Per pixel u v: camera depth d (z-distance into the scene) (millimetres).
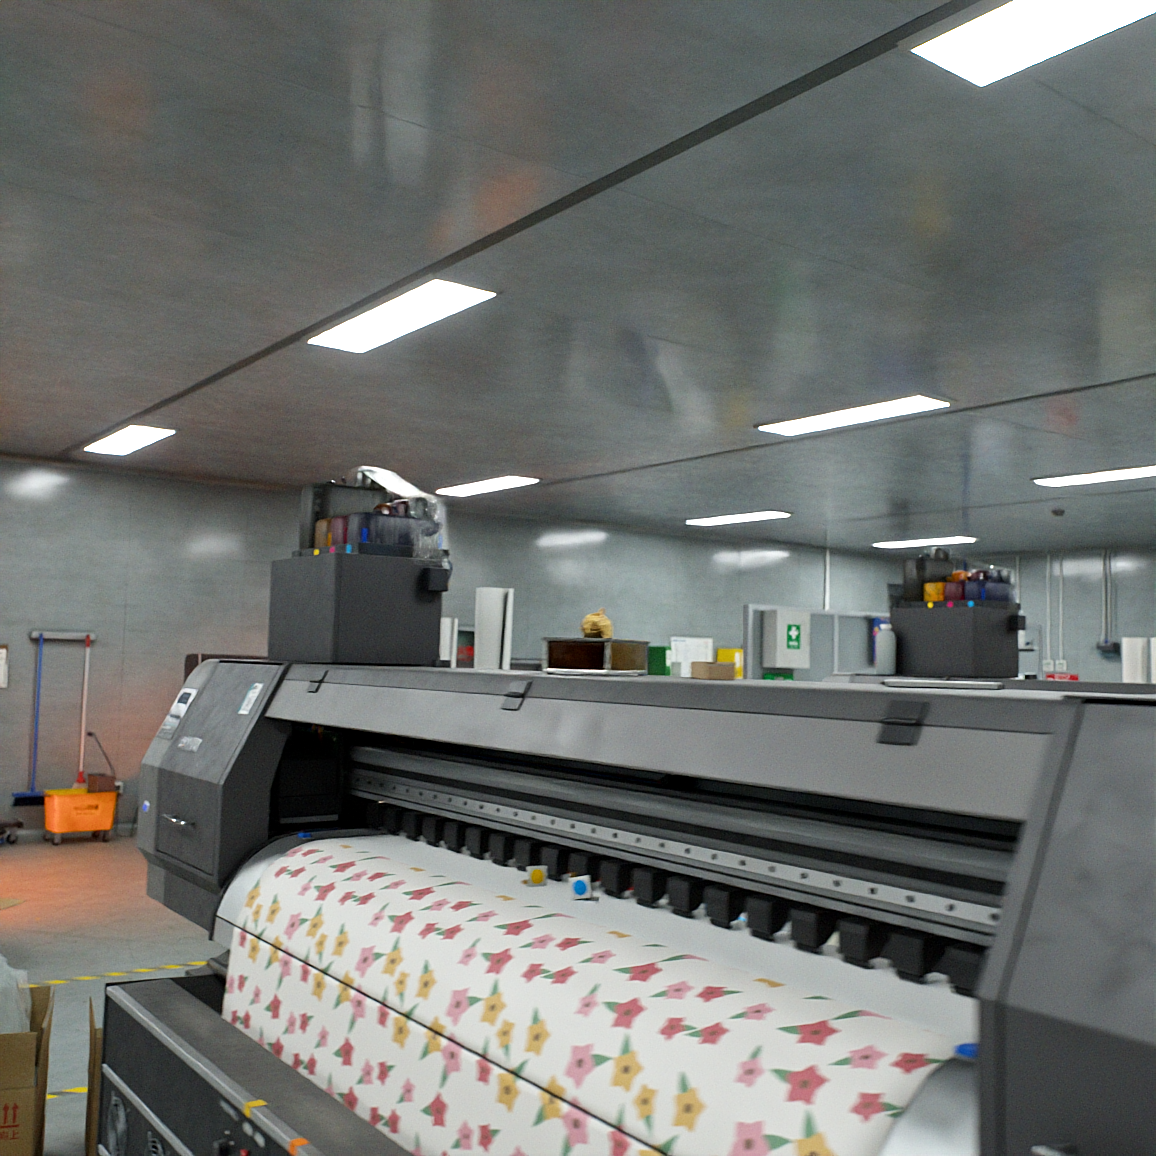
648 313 4939
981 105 3047
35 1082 3201
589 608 12223
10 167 3605
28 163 3572
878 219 3839
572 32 2746
